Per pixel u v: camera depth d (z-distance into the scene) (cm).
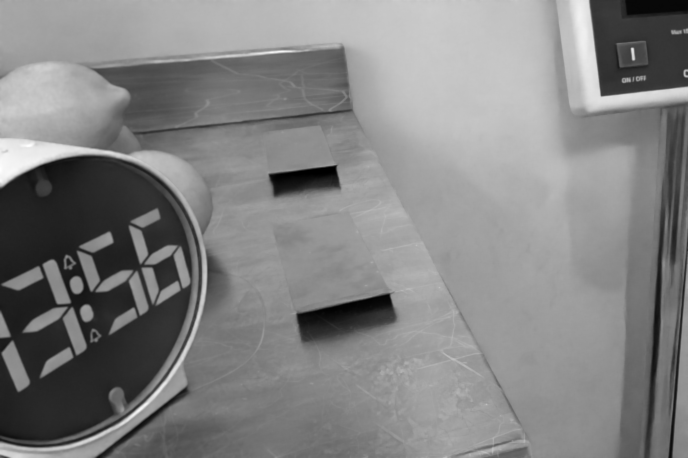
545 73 77.0
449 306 37.7
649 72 67.4
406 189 76.6
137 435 29.1
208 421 29.9
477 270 84.1
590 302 92.5
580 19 64.8
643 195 88.5
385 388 31.8
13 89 39.9
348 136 62.0
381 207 48.9
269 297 38.6
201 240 31.1
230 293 39.0
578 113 68.4
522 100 77.3
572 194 84.6
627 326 96.6
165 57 61.8
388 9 68.3
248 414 30.3
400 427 29.5
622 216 88.7
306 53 65.1
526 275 87.0
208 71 62.7
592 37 65.2
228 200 50.0
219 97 63.9
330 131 63.3
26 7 57.9
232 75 63.6
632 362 99.7
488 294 86.1
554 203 84.2
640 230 90.6
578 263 89.2
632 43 66.2
